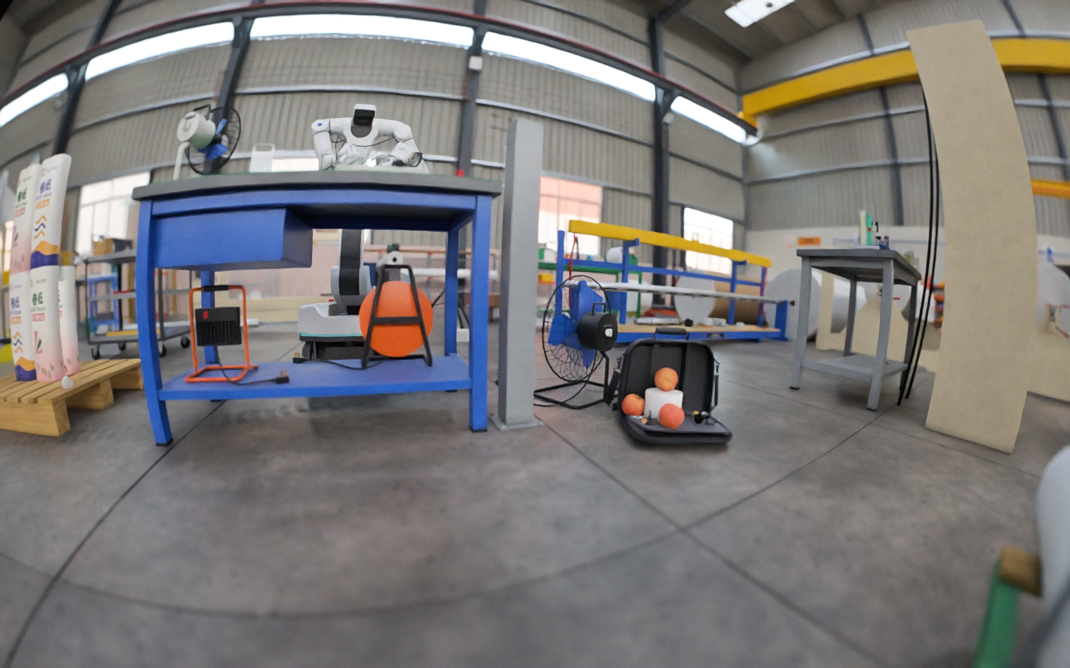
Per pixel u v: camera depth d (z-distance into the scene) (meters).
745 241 12.584
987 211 0.711
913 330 1.662
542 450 1.070
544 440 1.145
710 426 1.165
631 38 9.408
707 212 11.472
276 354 2.223
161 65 4.078
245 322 0.988
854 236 8.534
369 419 1.220
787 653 0.331
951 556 0.371
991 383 0.765
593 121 9.367
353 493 0.748
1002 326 0.712
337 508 0.679
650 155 10.337
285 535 0.553
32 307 0.506
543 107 8.734
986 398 0.785
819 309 3.710
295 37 5.686
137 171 4.507
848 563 0.479
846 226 8.860
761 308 4.560
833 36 7.254
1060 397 0.931
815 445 1.048
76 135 3.094
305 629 0.359
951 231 0.907
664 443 1.069
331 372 1.133
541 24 8.180
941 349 1.010
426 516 0.702
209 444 0.828
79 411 0.723
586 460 1.011
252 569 0.439
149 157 4.690
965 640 0.179
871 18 5.621
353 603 0.436
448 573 0.541
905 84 5.628
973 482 0.579
